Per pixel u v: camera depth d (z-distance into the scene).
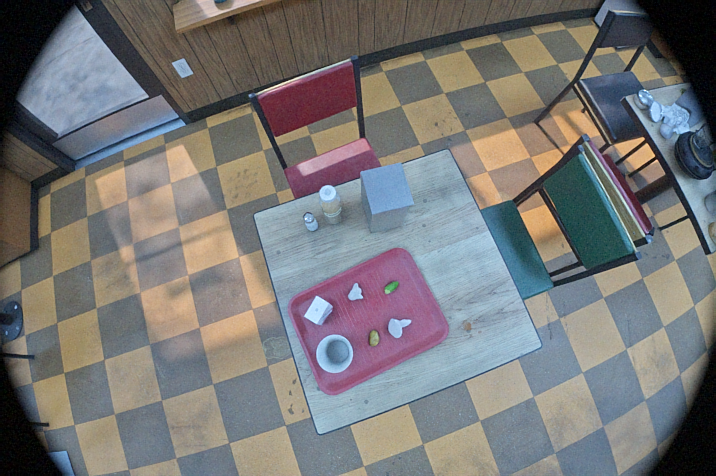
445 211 1.024
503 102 2.012
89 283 1.766
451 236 1.001
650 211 1.786
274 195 1.878
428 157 1.078
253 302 1.713
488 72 2.082
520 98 2.019
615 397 1.516
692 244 1.719
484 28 2.101
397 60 2.124
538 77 2.066
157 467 1.491
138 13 1.277
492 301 0.944
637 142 1.917
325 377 0.897
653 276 1.679
